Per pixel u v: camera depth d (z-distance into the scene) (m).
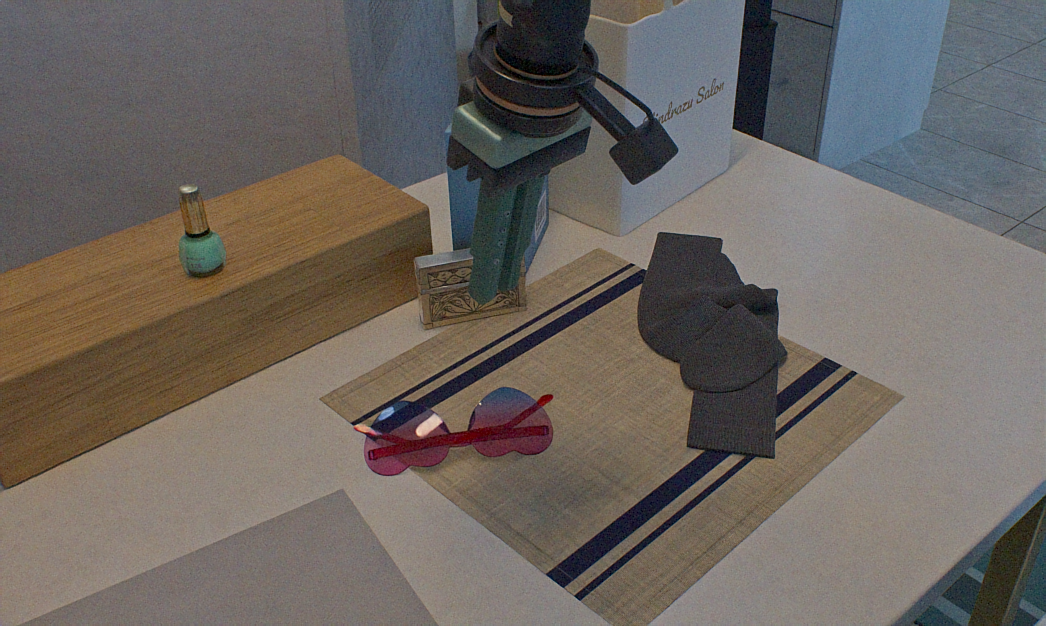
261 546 0.715
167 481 0.770
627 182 1.026
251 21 1.403
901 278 0.989
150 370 0.804
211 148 1.515
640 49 0.961
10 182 1.569
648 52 0.973
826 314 0.940
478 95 0.570
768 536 0.718
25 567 0.702
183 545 0.717
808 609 0.665
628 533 0.720
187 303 0.804
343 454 0.792
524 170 0.593
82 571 0.698
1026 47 3.596
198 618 0.664
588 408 0.833
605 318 0.937
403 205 0.931
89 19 1.416
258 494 0.757
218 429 0.818
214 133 1.501
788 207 1.107
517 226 0.652
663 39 0.984
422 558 0.705
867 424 0.813
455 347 0.903
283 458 0.789
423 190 1.148
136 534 0.726
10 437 0.747
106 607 0.673
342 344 0.910
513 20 0.534
